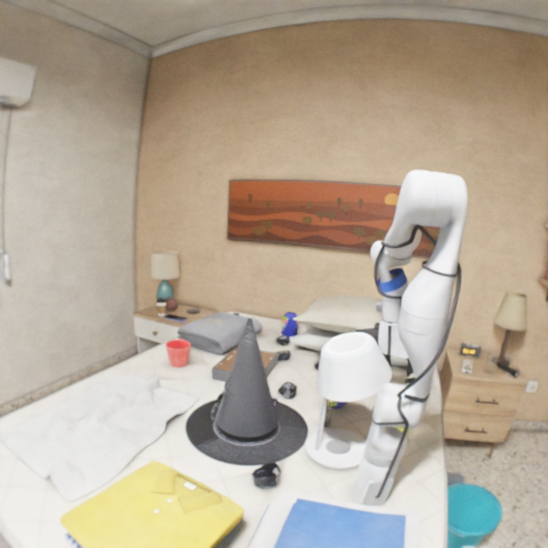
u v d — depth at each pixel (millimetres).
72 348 2076
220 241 2247
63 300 1980
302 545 410
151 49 2171
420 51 1485
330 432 937
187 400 1106
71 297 2044
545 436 1434
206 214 2257
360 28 1593
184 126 2218
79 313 2124
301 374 1370
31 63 1332
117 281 2455
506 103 1343
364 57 1636
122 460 732
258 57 1901
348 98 1738
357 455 818
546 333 1459
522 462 1269
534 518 867
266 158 2016
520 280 1504
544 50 1124
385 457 601
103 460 727
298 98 1859
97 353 2309
